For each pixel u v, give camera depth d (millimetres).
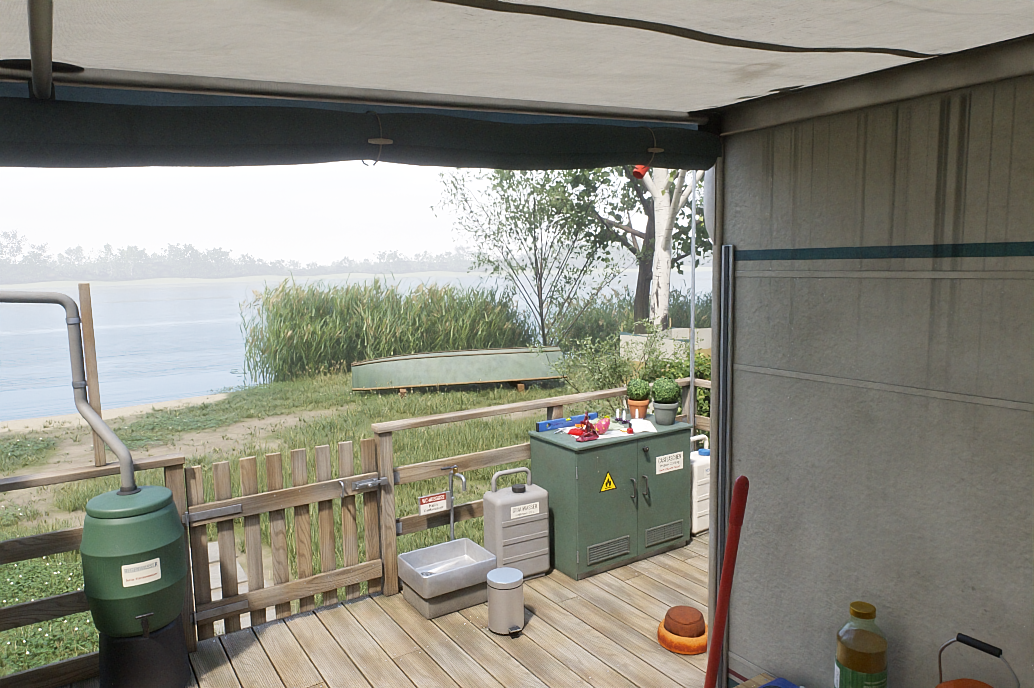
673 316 19715
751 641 1627
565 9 728
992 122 1131
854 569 1397
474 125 1192
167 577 2816
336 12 696
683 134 1446
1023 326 1119
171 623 2896
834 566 1433
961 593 1231
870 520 1360
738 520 1391
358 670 3076
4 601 4725
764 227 1505
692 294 4657
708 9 749
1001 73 1098
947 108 1185
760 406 1552
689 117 1510
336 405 11623
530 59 929
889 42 991
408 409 10768
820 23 823
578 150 1299
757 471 1573
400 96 1161
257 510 3319
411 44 820
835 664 1330
